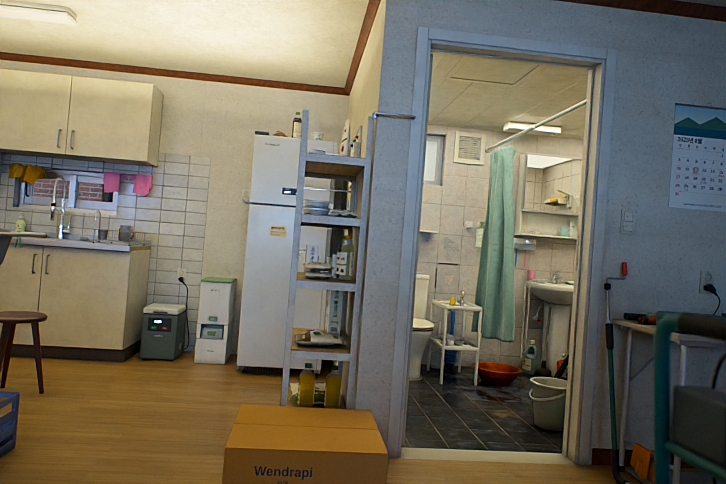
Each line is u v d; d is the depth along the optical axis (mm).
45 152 4176
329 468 1980
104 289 3984
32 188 4572
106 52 4211
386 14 2621
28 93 4159
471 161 4818
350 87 4505
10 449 2345
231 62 4223
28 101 4159
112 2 3264
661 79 2762
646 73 2754
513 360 4863
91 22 3612
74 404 3018
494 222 4333
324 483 1978
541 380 3401
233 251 4621
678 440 897
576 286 2784
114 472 2220
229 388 3567
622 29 2743
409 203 2613
